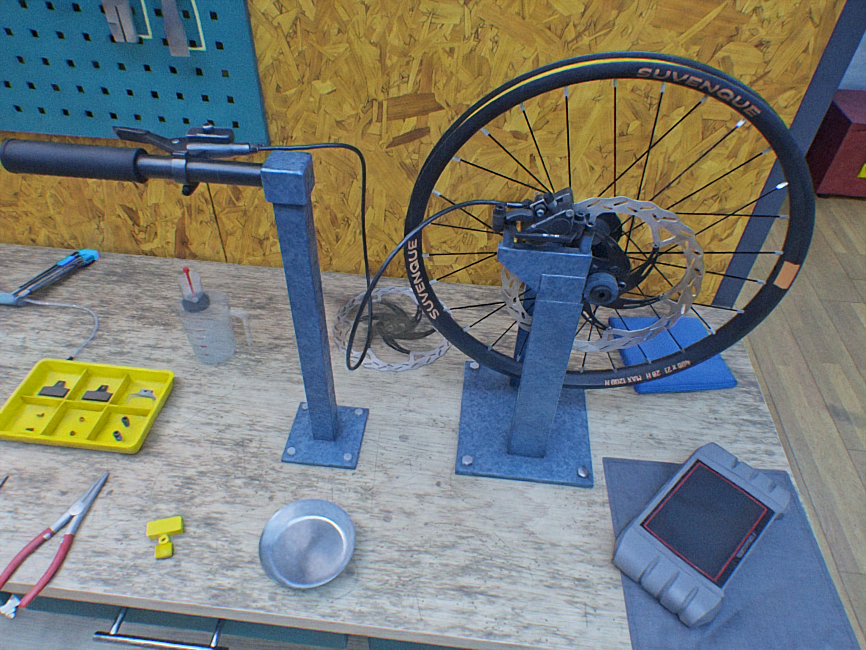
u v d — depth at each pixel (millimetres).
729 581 676
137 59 871
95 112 934
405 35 826
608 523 765
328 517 746
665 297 637
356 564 719
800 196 589
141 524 749
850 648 663
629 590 703
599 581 711
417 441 848
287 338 988
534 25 800
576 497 790
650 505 742
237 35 833
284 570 699
